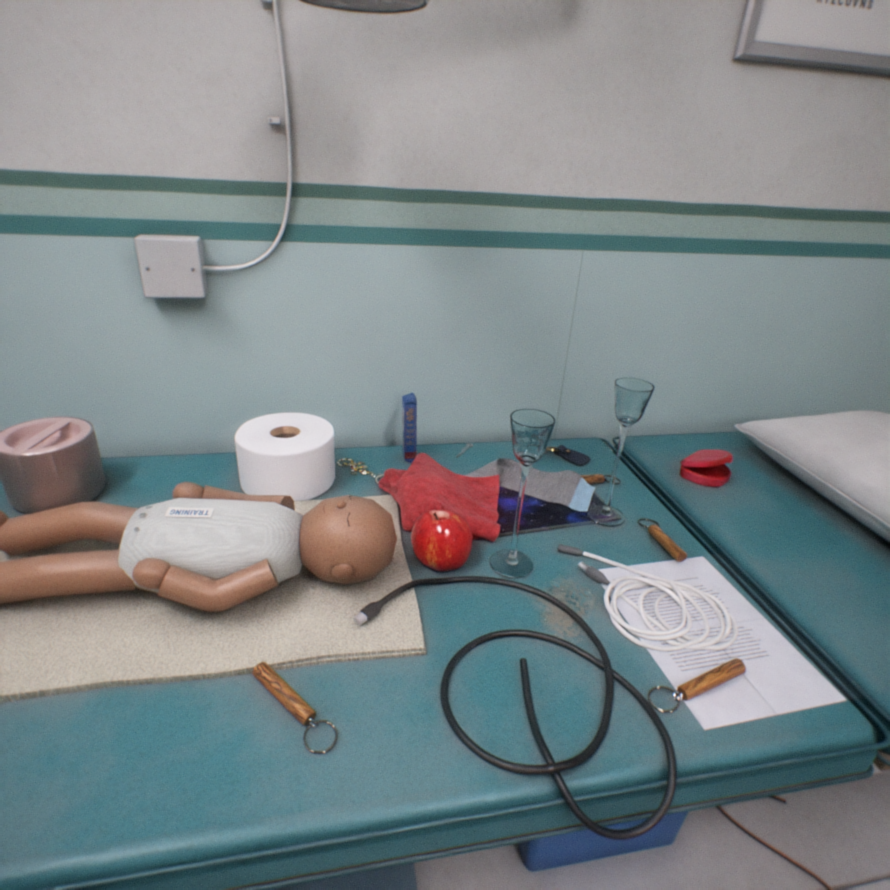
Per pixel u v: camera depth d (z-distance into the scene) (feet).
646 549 2.653
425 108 2.817
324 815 1.541
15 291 2.822
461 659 2.021
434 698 1.872
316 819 1.535
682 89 3.009
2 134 2.542
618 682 1.971
